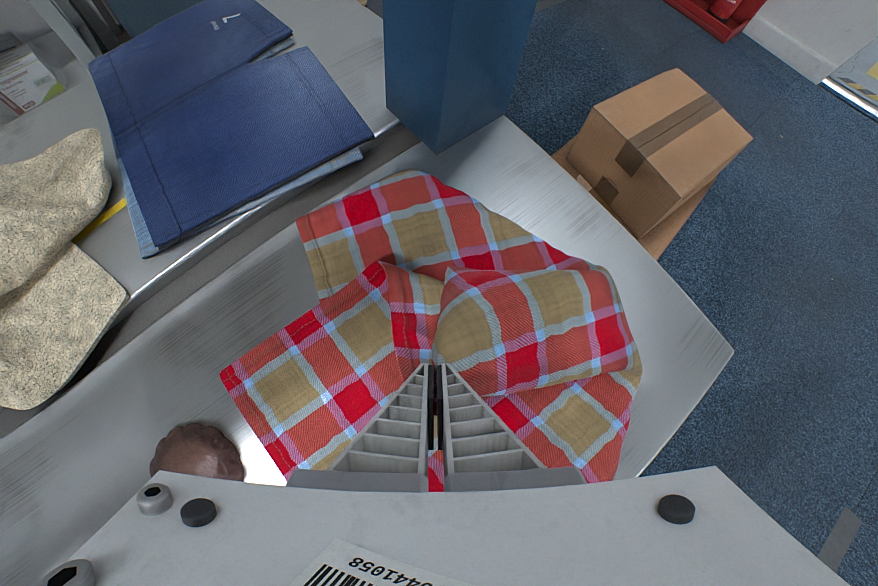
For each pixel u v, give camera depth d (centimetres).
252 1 35.3
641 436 22.8
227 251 27.5
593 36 156.5
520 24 22.9
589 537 5.5
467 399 14.0
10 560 18.4
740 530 5.1
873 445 97.9
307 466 21.3
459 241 25.9
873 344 110.0
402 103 28.7
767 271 118.4
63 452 20.7
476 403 13.6
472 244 26.0
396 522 6.1
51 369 21.8
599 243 27.5
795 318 112.4
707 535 5.1
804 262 120.6
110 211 27.0
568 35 155.3
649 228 77.0
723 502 5.7
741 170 134.0
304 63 31.7
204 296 25.0
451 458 10.0
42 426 21.1
